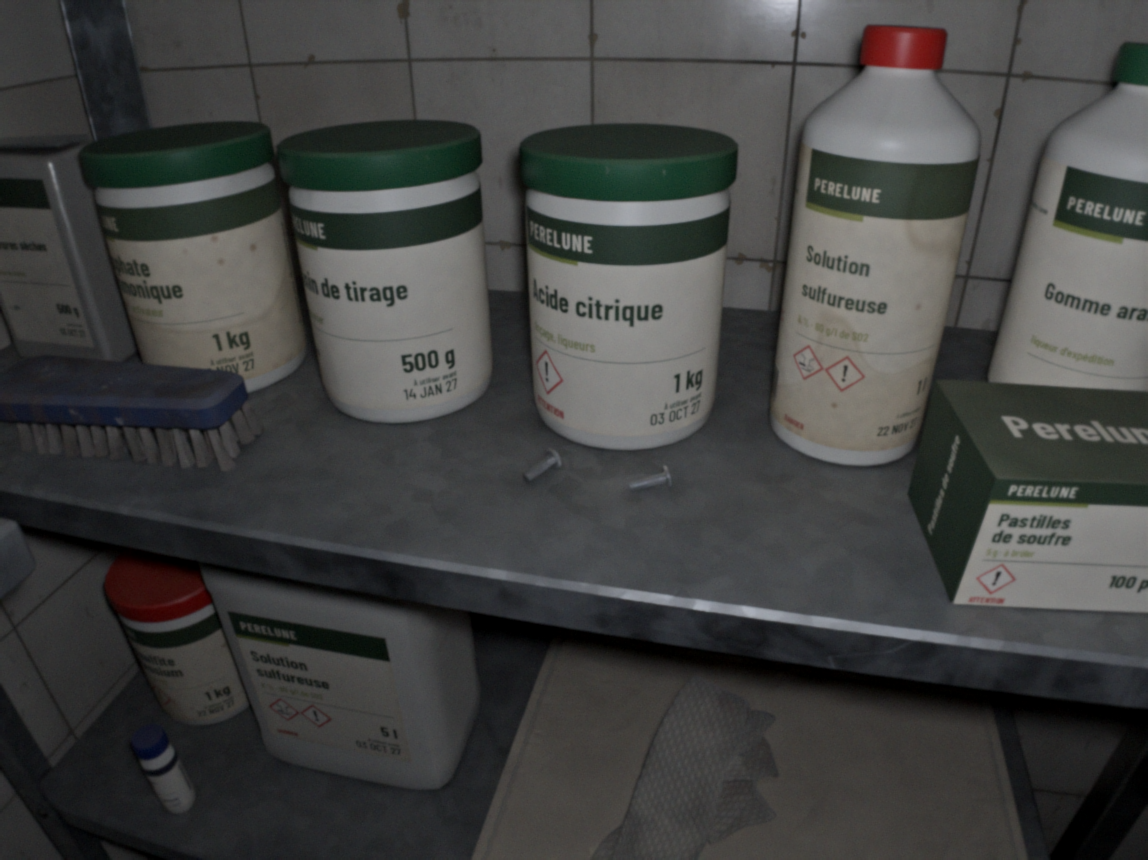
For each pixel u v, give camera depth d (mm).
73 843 666
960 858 589
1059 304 362
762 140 574
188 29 635
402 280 425
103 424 420
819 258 380
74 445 443
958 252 374
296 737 658
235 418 441
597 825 631
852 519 381
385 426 470
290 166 406
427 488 412
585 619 352
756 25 535
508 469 427
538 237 404
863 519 381
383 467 430
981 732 697
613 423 429
